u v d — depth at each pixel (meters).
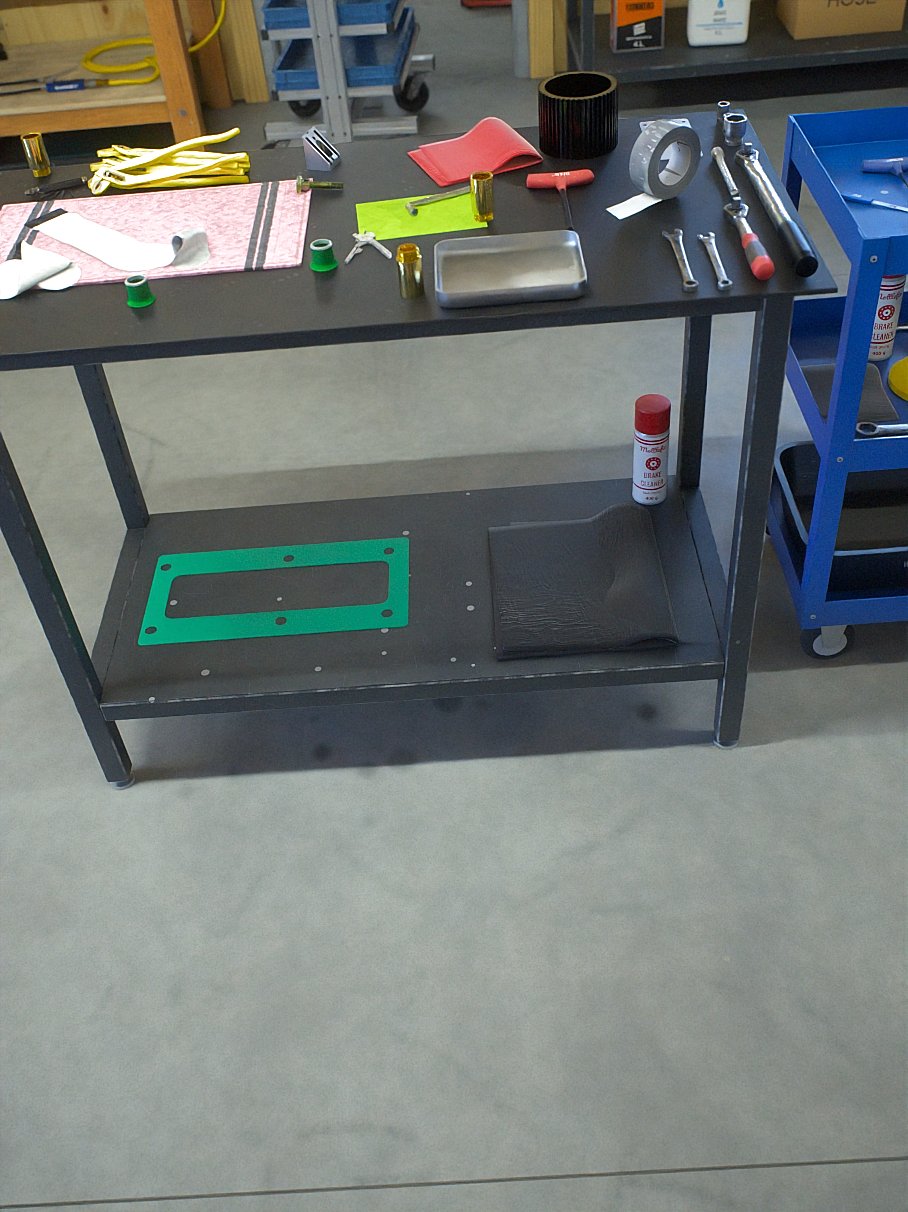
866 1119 1.632
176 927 1.940
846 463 1.908
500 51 4.882
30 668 2.414
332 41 3.721
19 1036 1.820
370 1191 1.612
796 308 2.225
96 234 1.743
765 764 2.092
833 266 3.367
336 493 2.766
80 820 2.118
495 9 5.286
